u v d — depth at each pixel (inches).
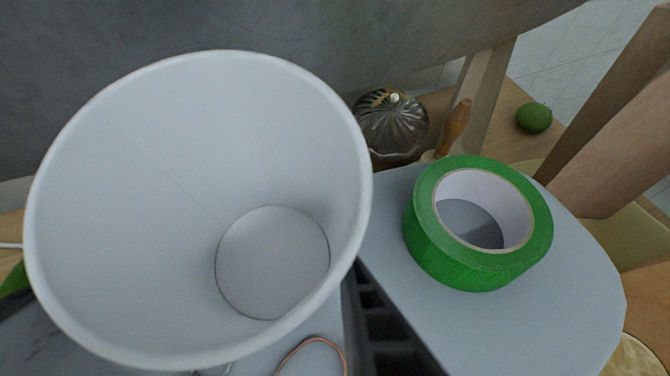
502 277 9.94
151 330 3.64
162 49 5.07
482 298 10.99
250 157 6.05
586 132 15.74
